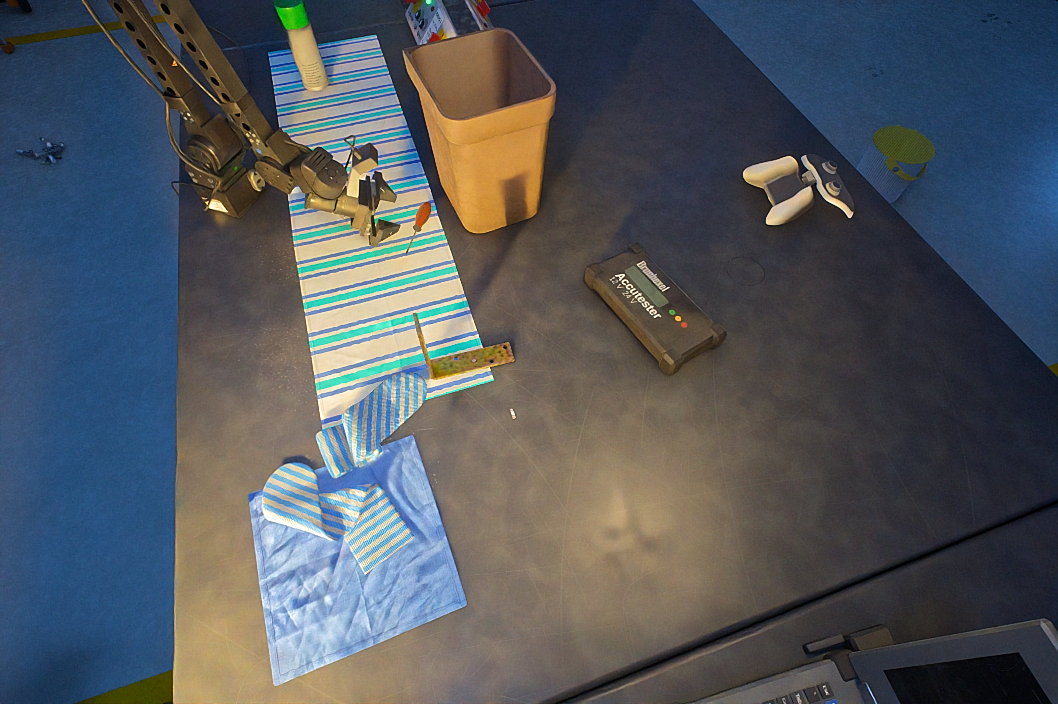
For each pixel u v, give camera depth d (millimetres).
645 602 764
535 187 1088
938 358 979
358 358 973
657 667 725
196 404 925
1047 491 851
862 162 2568
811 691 681
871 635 717
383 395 930
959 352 986
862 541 809
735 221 1159
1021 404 931
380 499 835
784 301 1046
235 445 886
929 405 929
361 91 1398
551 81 940
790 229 1147
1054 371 2120
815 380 954
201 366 964
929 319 1025
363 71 1446
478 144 938
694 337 951
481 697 704
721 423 910
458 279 1071
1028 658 509
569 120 1340
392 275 1075
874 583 779
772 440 894
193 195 1194
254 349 984
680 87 1415
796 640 740
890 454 882
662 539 810
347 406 922
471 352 974
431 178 1227
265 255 1103
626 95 1395
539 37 1539
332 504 824
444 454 879
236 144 1058
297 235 1131
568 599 766
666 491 848
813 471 867
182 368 962
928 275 1082
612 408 924
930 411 923
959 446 890
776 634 744
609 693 707
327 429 887
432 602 762
